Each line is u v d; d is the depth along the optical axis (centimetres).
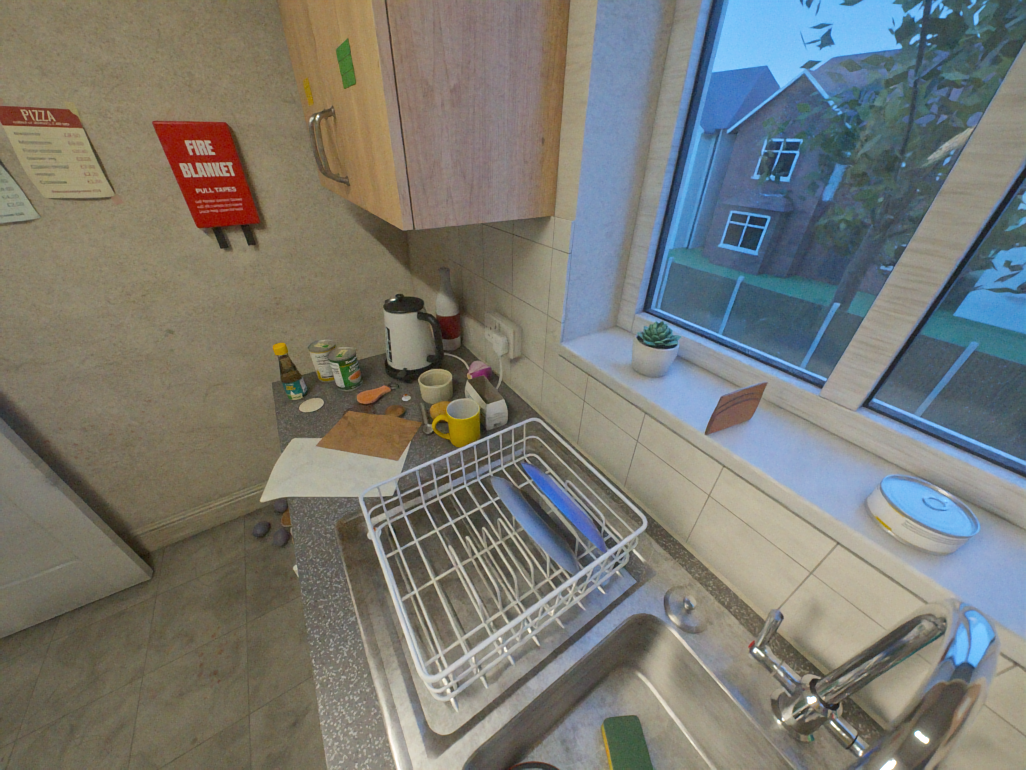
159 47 94.4
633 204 73.0
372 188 64.6
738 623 54.2
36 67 85.4
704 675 50.1
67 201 98.0
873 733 44.1
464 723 45.0
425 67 48.1
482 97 53.7
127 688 115.2
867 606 42.7
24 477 107.4
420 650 51.5
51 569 123.8
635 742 52.4
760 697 46.9
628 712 57.5
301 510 70.4
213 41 99.1
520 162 61.9
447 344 123.4
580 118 59.0
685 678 53.4
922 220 41.9
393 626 53.9
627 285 81.8
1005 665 33.8
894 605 40.3
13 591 120.1
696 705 52.7
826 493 46.3
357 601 56.2
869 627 43.2
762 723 44.7
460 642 50.3
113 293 111.8
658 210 70.6
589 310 80.9
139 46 92.5
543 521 52.4
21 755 101.3
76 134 93.0
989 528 42.1
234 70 103.9
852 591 43.7
